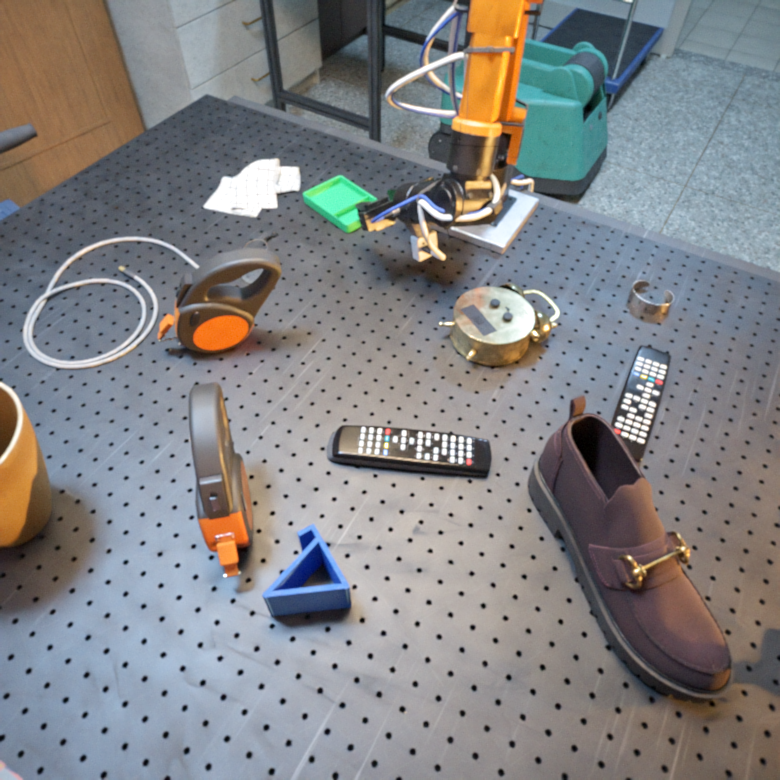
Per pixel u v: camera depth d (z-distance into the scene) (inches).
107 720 21.94
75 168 94.74
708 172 101.66
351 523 26.87
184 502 27.38
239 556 25.85
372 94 89.64
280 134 47.04
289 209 41.09
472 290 33.71
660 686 22.23
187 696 22.46
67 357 32.60
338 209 40.90
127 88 94.71
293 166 44.32
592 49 87.71
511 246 39.02
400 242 39.09
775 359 33.33
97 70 89.79
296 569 23.64
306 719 22.06
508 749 21.57
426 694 22.64
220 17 90.86
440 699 22.93
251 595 24.82
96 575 25.24
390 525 26.84
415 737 21.76
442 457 28.17
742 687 22.96
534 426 30.29
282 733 21.77
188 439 29.52
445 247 38.85
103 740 21.54
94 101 91.76
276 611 23.95
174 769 21.04
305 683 22.80
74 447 29.09
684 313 35.46
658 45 127.51
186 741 21.57
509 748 21.59
